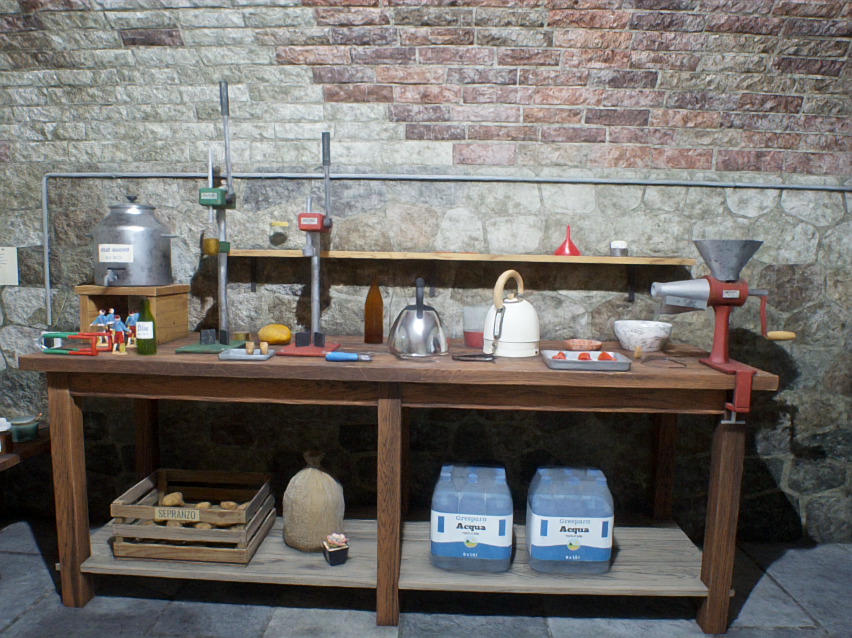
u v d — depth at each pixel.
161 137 2.295
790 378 2.325
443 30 2.011
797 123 2.181
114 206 1.988
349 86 2.177
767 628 1.820
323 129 2.260
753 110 2.163
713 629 1.792
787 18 1.915
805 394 2.330
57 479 1.810
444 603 1.958
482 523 1.858
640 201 2.274
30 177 2.339
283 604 1.927
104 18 2.005
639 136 2.229
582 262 2.140
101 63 2.139
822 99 2.126
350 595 1.992
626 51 2.045
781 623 1.843
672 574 1.874
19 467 2.476
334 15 1.978
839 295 2.281
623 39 2.009
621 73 2.103
